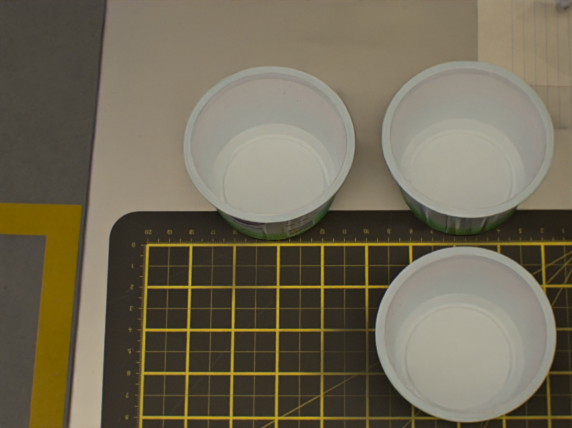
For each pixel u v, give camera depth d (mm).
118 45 916
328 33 911
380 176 880
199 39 914
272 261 864
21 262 1804
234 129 878
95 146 895
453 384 833
